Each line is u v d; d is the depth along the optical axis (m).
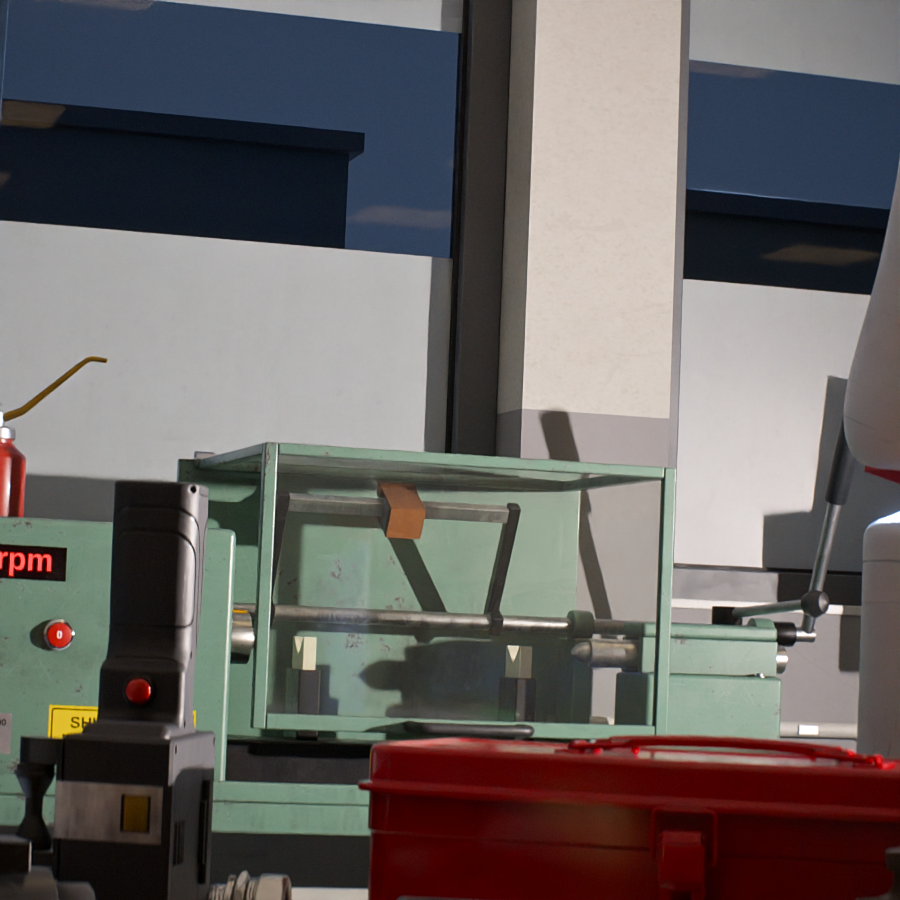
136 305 3.256
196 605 1.257
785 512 3.483
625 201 3.320
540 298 3.276
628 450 3.291
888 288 1.866
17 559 2.562
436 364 3.361
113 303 3.248
